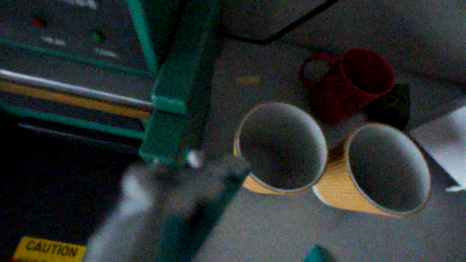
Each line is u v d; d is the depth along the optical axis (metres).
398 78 0.448
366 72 0.353
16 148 0.284
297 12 0.390
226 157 0.095
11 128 0.293
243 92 0.381
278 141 0.318
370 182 0.317
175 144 0.131
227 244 0.290
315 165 0.247
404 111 0.354
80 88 0.136
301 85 0.405
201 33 0.147
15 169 0.275
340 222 0.322
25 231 0.253
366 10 0.366
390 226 0.331
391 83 0.309
